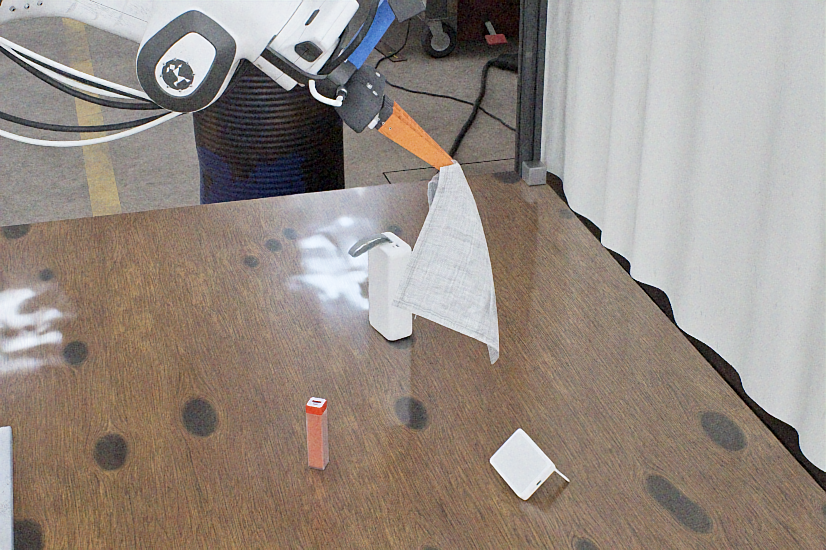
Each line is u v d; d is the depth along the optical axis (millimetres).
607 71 2280
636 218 2192
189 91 1340
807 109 1671
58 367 1984
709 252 1982
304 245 2346
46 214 4233
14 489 1718
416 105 5105
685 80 2016
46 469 1756
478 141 4776
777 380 1839
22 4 1356
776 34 1742
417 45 5763
